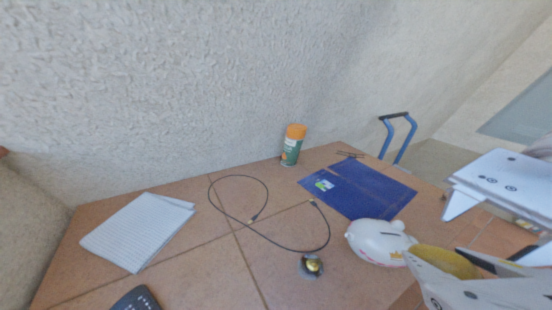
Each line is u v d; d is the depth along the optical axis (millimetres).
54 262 295
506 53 1022
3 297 234
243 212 406
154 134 378
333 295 271
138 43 270
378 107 752
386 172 578
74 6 220
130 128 347
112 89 293
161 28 271
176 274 287
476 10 610
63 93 269
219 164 534
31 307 244
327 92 541
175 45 292
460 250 182
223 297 263
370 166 606
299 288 277
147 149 394
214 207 415
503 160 205
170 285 274
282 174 543
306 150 690
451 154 1459
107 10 234
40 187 344
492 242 1130
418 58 644
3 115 255
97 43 250
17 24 210
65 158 330
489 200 197
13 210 282
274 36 356
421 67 695
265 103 459
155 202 409
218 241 341
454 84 973
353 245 303
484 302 108
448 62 770
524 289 116
